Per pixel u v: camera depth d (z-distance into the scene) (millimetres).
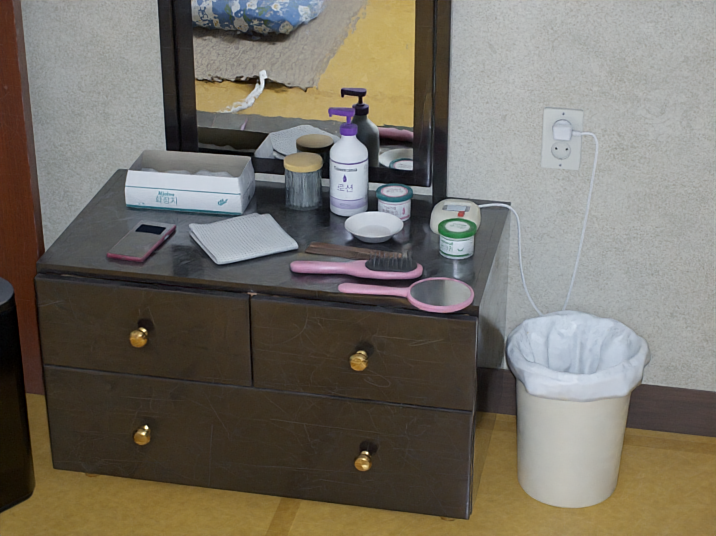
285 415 2896
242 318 2824
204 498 3065
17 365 2920
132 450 3001
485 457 3087
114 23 3133
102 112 3224
